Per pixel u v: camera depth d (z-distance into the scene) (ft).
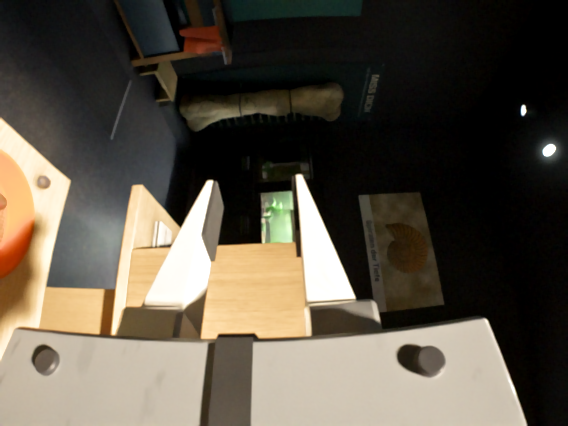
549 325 7.424
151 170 8.327
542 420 7.074
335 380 0.169
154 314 0.268
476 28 7.815
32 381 0.166
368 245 10.293
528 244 8.566
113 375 0.174
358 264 10.055
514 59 8.248
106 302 1.764
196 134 12.268
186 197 11.327
